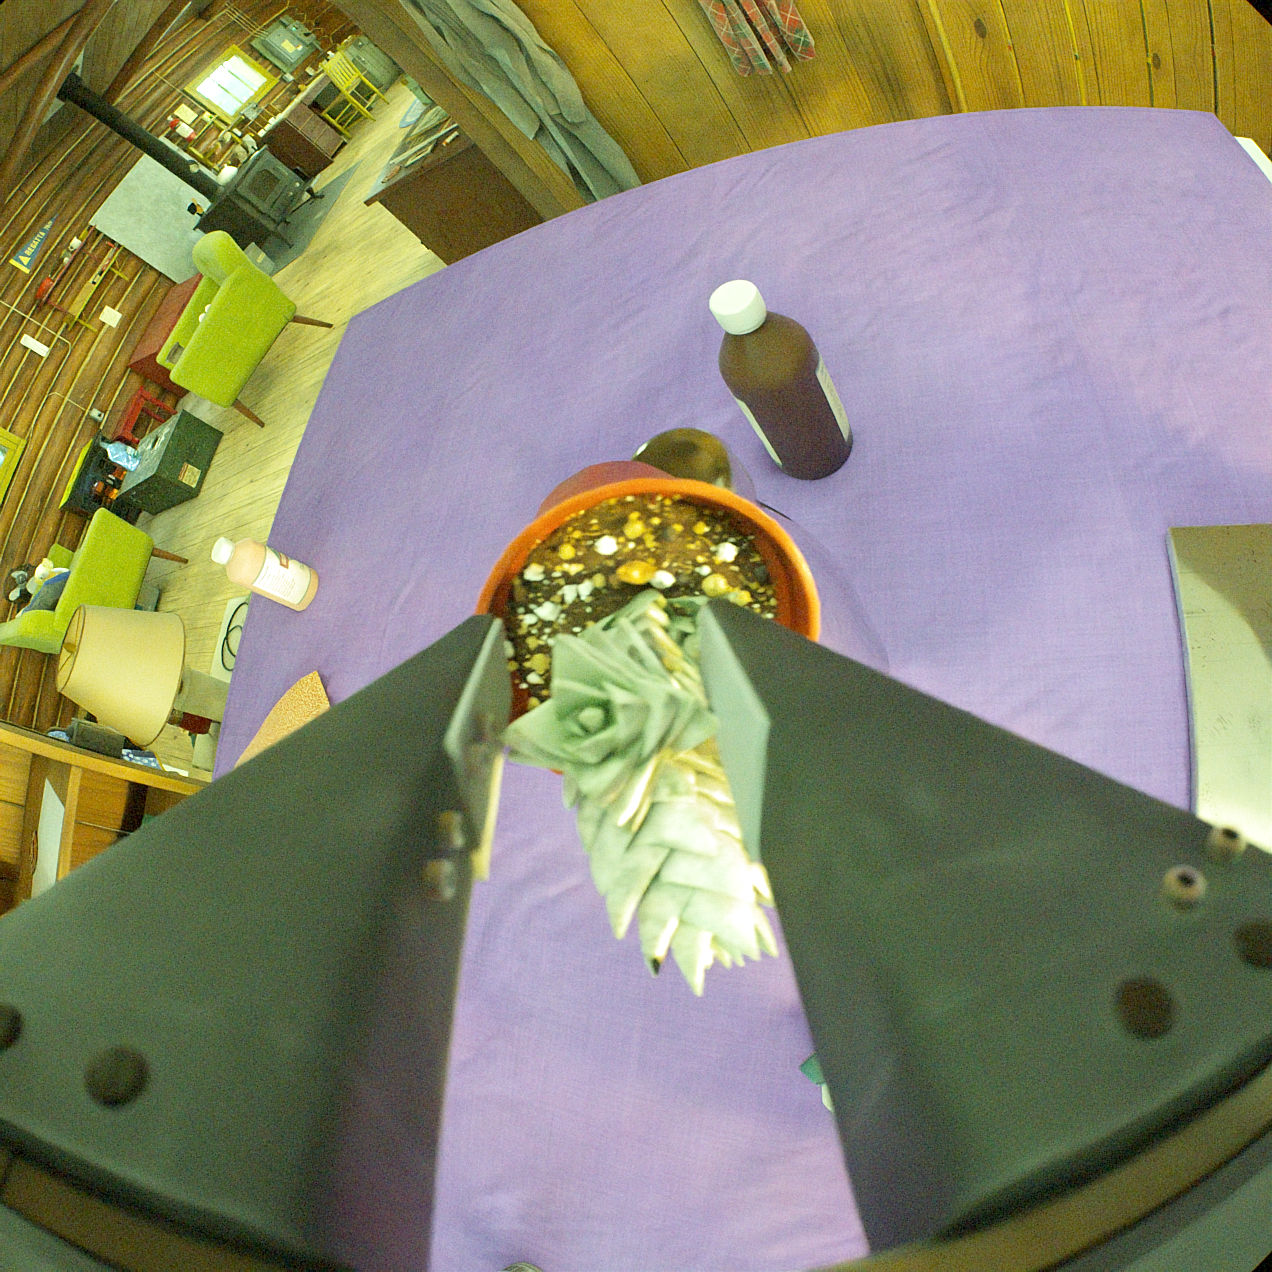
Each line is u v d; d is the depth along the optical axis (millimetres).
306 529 820
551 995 455
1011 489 405
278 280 4031
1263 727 264
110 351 3758
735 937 86
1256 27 391
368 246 3275
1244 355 322
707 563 128
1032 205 450
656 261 653
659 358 601
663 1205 357
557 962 462
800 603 128
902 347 479
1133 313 381
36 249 2950
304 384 2965
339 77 4759
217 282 2945
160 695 835
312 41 4716
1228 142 339
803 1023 367
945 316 467
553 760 88
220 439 3382
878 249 519
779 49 909
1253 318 319
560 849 492
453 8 851
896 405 467
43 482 3380
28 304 3026
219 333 2593
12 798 803
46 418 3349
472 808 68
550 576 126
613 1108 402
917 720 60
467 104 1193
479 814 71
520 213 1640
